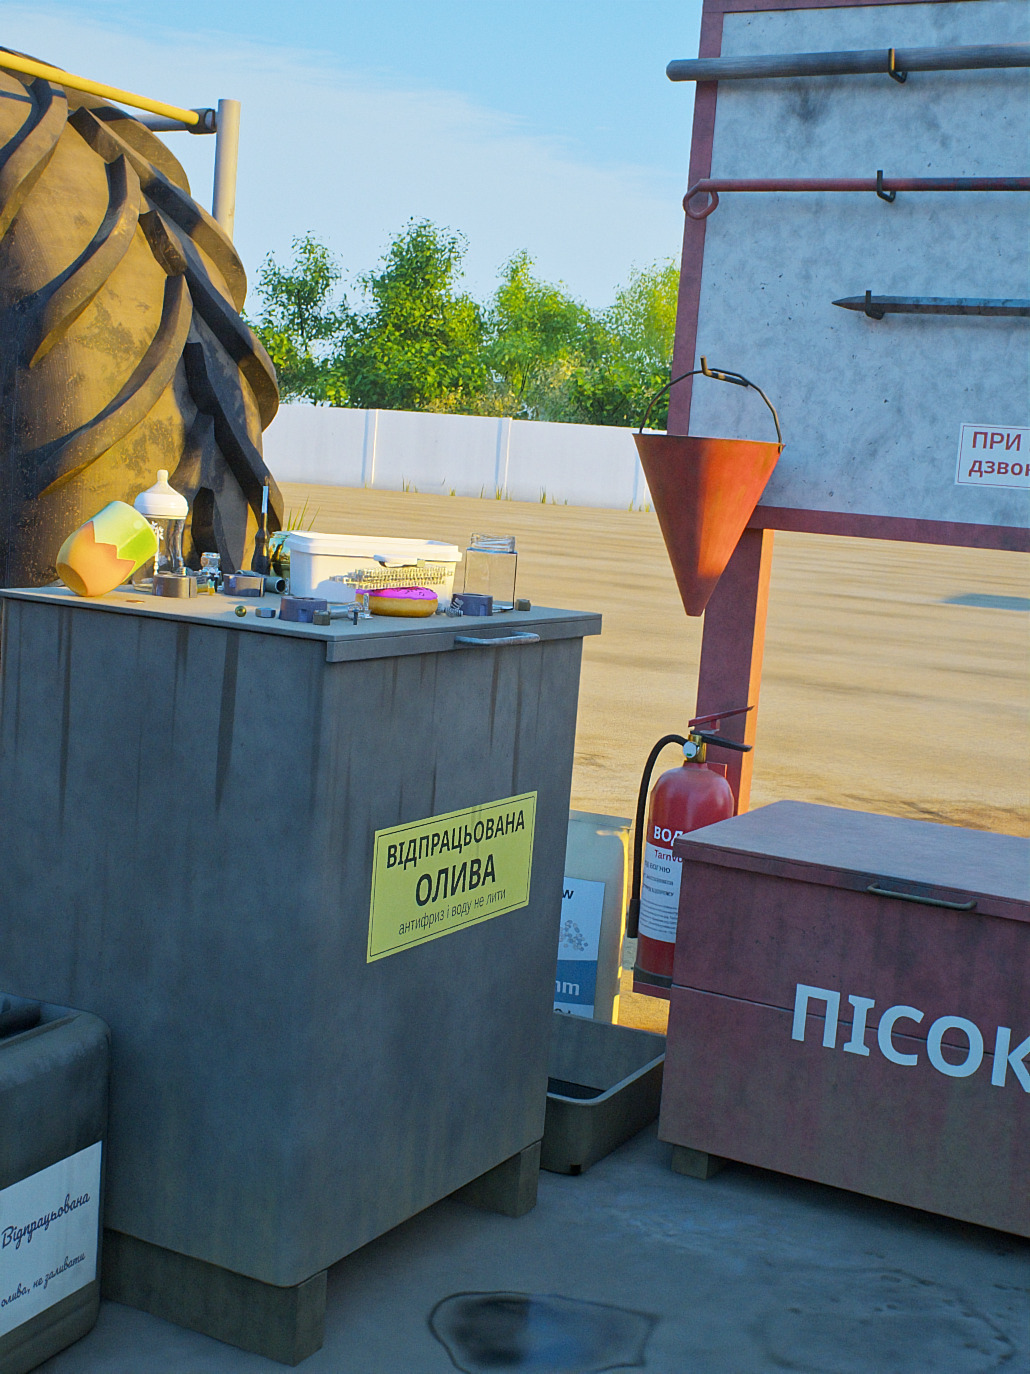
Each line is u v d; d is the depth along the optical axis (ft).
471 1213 8.584
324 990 6.870
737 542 10.469
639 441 9.832
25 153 10.832
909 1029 8.563
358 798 6.909
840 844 9.164
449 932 7.648
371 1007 7.181
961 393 9.716
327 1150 7.030
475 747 7.646
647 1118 9.849
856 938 8.658
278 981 6.827
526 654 7.936
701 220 10.341
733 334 10.319
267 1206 6.932
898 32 9.736
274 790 6.771
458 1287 7.804
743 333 10.289
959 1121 8.477
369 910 7.078
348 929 6.963
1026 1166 8.338
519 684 7.915
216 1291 7.172
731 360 10.336
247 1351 7.111
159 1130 7.167
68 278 10.778
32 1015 7.097
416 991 7.473
